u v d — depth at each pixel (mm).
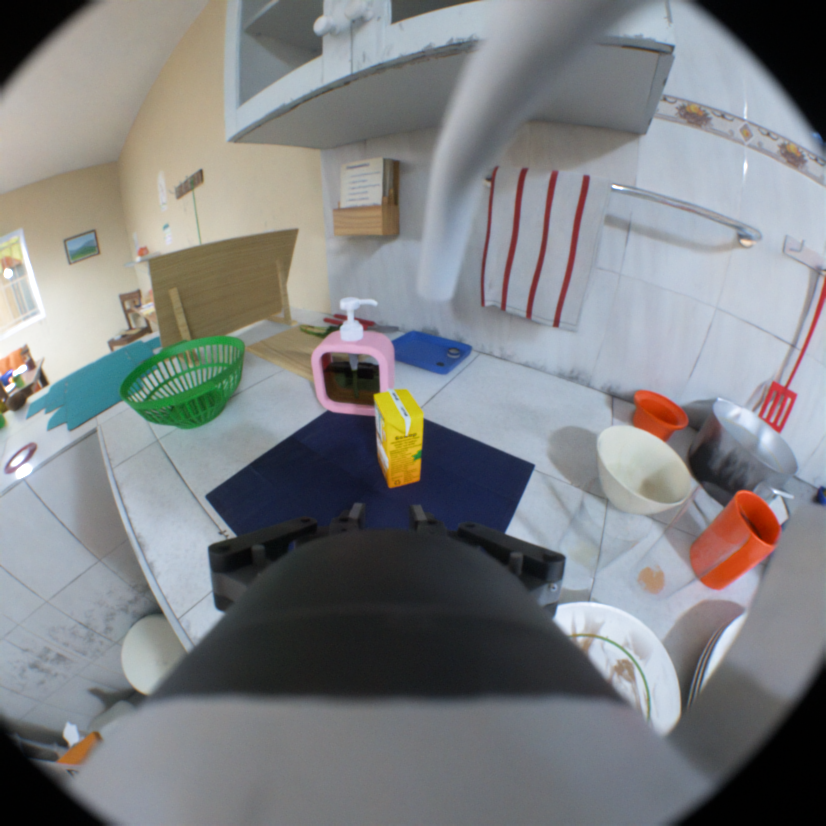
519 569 94
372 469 378
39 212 1342
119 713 382
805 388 222
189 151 970
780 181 131
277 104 323
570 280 421
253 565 93
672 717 91
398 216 623
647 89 146
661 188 294
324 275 862
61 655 341
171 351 498
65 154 1089
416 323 752
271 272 768
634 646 156
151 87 899
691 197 267
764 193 166
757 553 136
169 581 232
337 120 417
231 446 412
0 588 228
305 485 355
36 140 654
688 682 119
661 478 300
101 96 712
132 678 409
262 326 861
